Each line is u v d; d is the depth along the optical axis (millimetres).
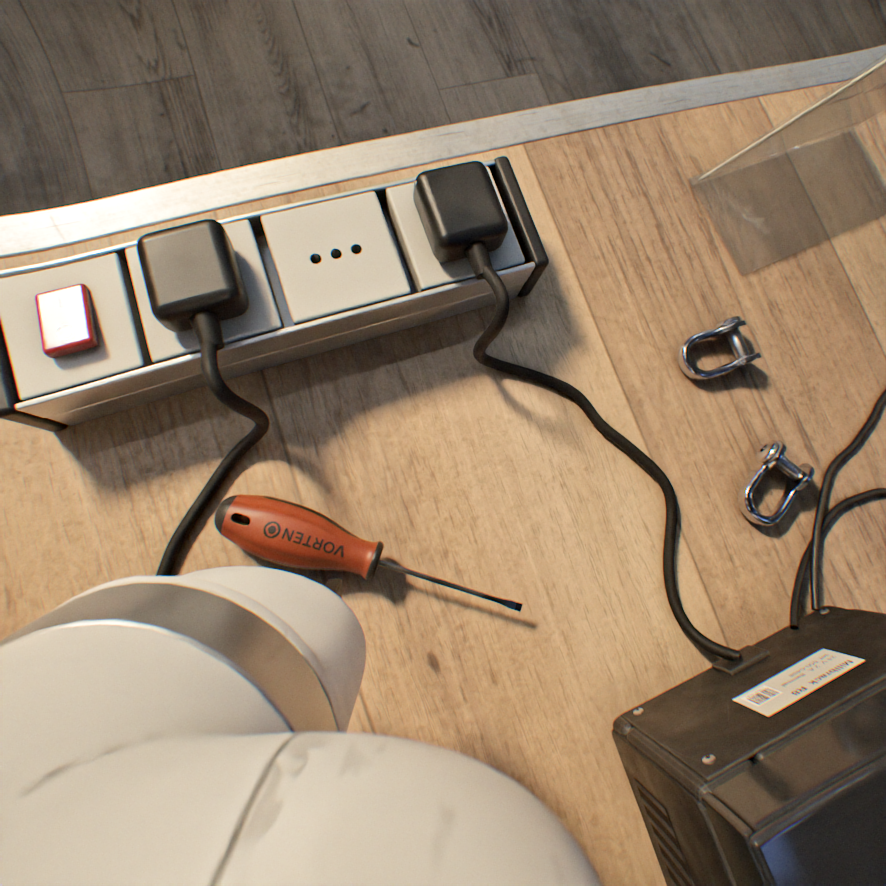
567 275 350
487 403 321
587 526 315
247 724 96
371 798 60
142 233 307
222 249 244
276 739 77
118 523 272
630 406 337
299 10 1306
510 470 314
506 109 1347
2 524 263
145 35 1218
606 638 303
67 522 268
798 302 378
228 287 240
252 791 64
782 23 1599
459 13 1388
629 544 317
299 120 1239
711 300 365
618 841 280
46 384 240
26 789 70
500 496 310
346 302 273
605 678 298
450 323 328
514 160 362
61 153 1123
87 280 254
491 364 316
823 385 366
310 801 62
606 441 329
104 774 70
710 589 320
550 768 283
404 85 1310
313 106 1253
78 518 269
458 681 284
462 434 314
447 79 1335
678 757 228
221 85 1224
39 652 94
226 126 1204
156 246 238
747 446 346
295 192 331
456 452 311
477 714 282
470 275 289
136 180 1139
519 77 1376
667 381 346
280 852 57
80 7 1204
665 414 340
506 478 313
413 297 281
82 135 1140
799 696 237
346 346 313
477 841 52
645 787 258
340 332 289
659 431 337
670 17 1519
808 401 361
